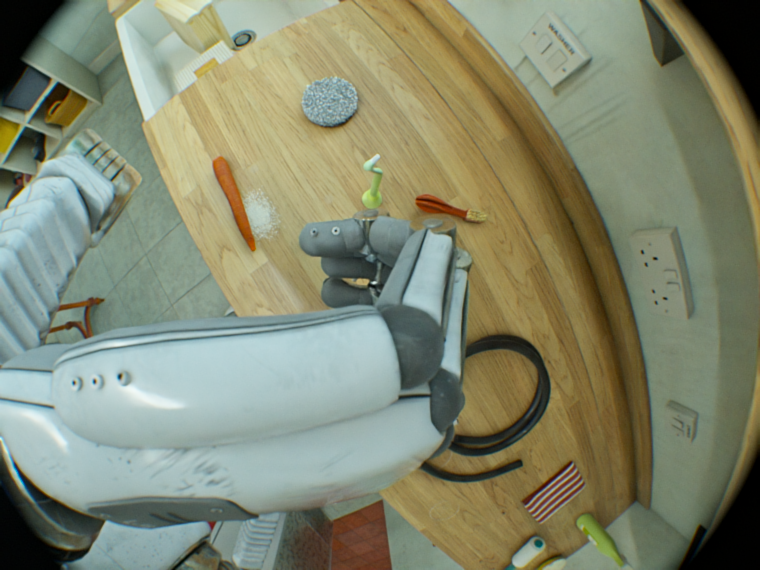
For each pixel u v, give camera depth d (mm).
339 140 439
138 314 1310
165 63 604
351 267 138
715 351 241
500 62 373
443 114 444
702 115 141
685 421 316
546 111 381
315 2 476
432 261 73
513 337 467
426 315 53
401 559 991
